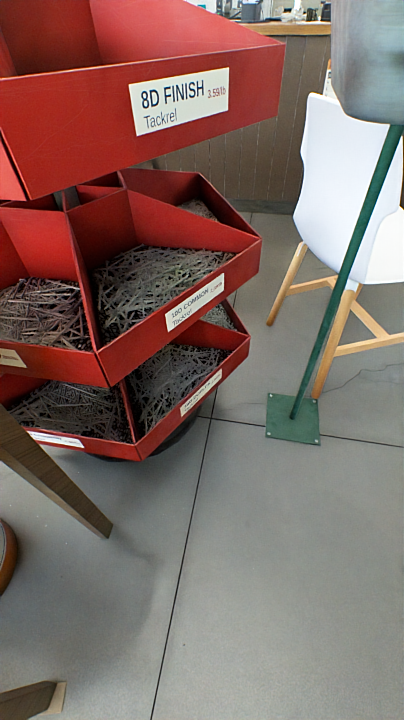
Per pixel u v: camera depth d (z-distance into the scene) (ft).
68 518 2.893
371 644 2.303
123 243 2.137
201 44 1.414
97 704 2.116
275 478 3.121
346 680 2.181
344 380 3.932
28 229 1.856
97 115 0.913
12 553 2.625
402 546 2.719
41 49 1.328
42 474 1.685
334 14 0.921
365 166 2.148
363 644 2.304
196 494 3.024
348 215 2.462
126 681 2.187
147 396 2.533
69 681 2.190
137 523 2.859
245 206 7.100
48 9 1.285
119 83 0.918
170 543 2.750
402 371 4.021
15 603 2.481
